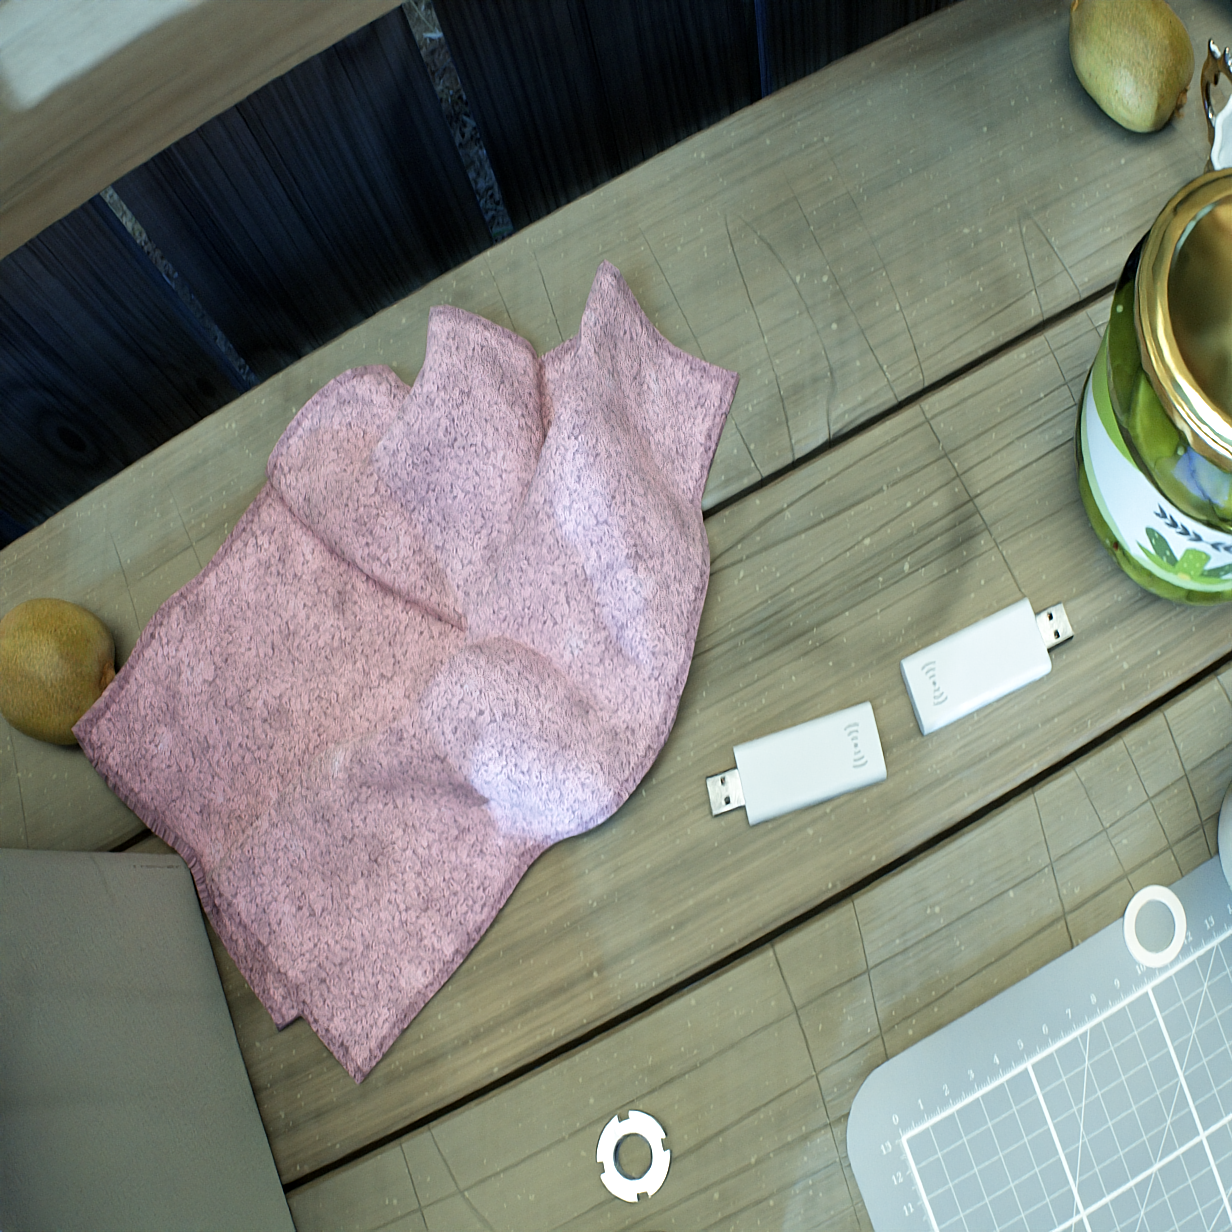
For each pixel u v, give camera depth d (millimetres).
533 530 504
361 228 665
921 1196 468
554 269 573
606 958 507
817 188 564
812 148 568
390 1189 499
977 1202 465
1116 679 502
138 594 568
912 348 543
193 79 416
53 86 389
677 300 561
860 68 574
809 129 571
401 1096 506
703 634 529
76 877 440
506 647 499
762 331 553
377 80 586
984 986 485
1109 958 477
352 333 580
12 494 698
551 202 720
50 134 403
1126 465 446
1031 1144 466
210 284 644
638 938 507
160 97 415
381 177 641
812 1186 478
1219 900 475
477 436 522
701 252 565
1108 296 536
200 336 685
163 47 399
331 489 532
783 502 536
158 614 544
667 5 630
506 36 601
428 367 523
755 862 507
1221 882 476
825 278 554
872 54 575
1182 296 405
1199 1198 452
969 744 505
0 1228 330
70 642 527
